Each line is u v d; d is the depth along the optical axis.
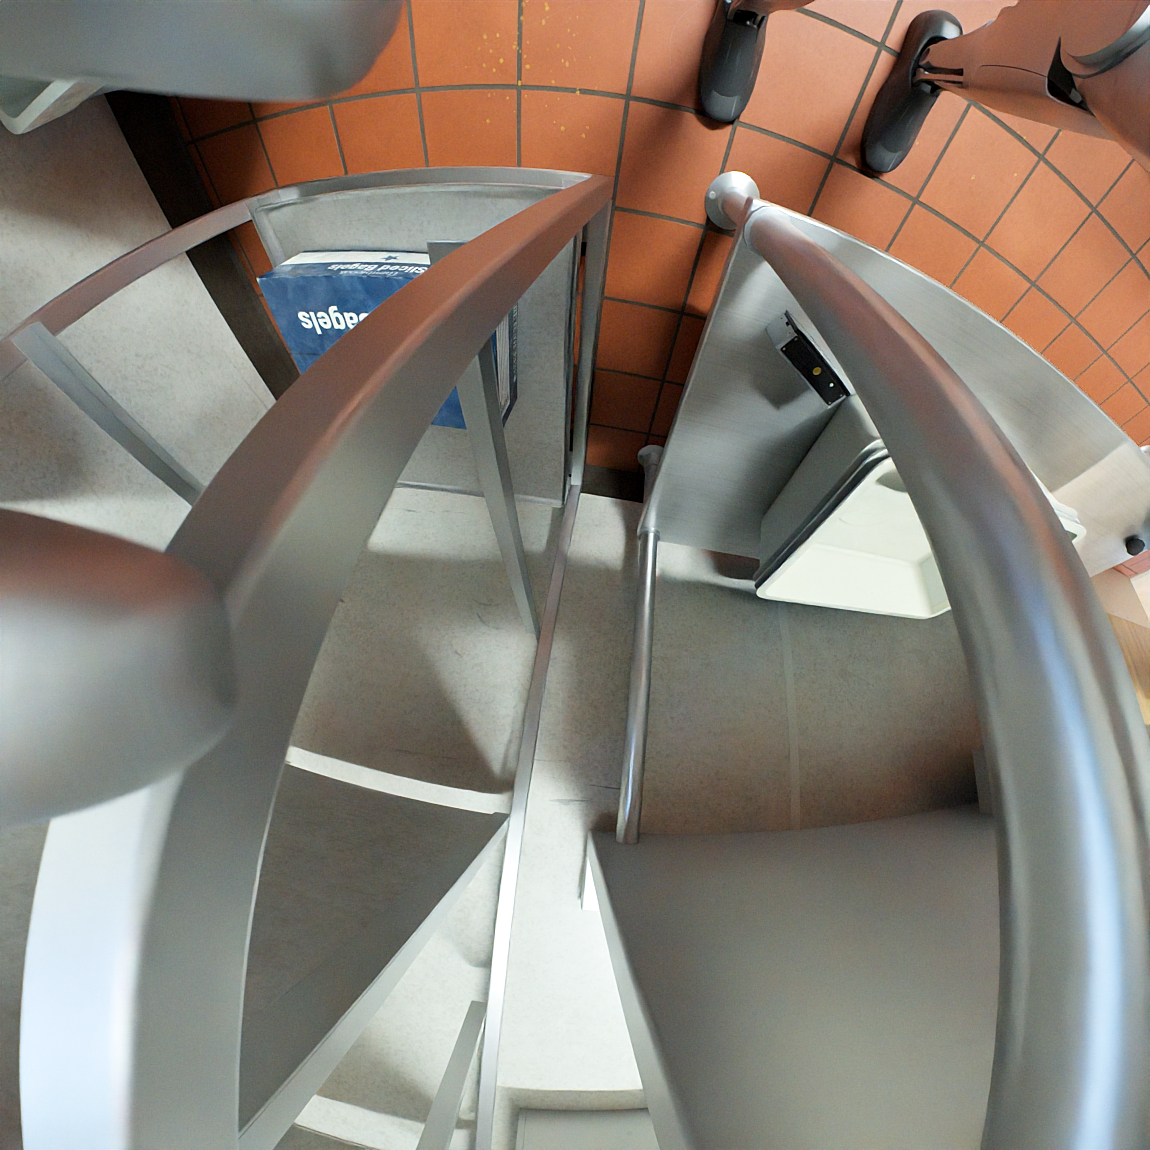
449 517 0.796
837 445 0.412
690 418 0.481
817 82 0.207
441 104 0.252
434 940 0.429
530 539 0.801
